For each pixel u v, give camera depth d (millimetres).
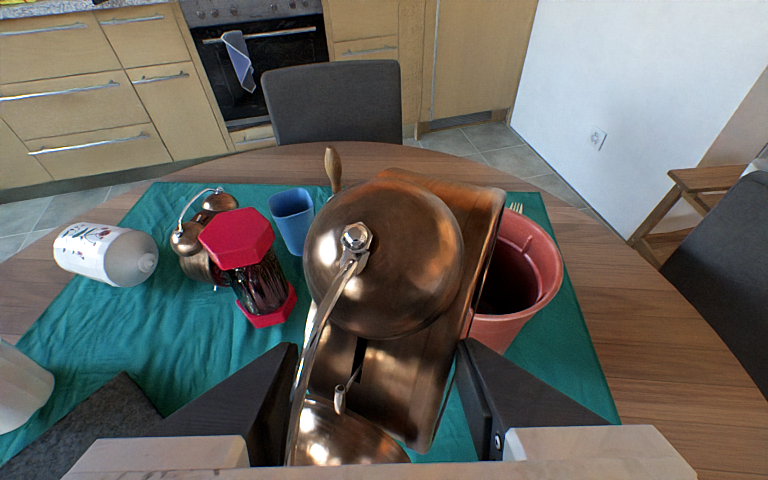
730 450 383
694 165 1252
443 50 1907
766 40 995
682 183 1097
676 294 521
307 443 112
